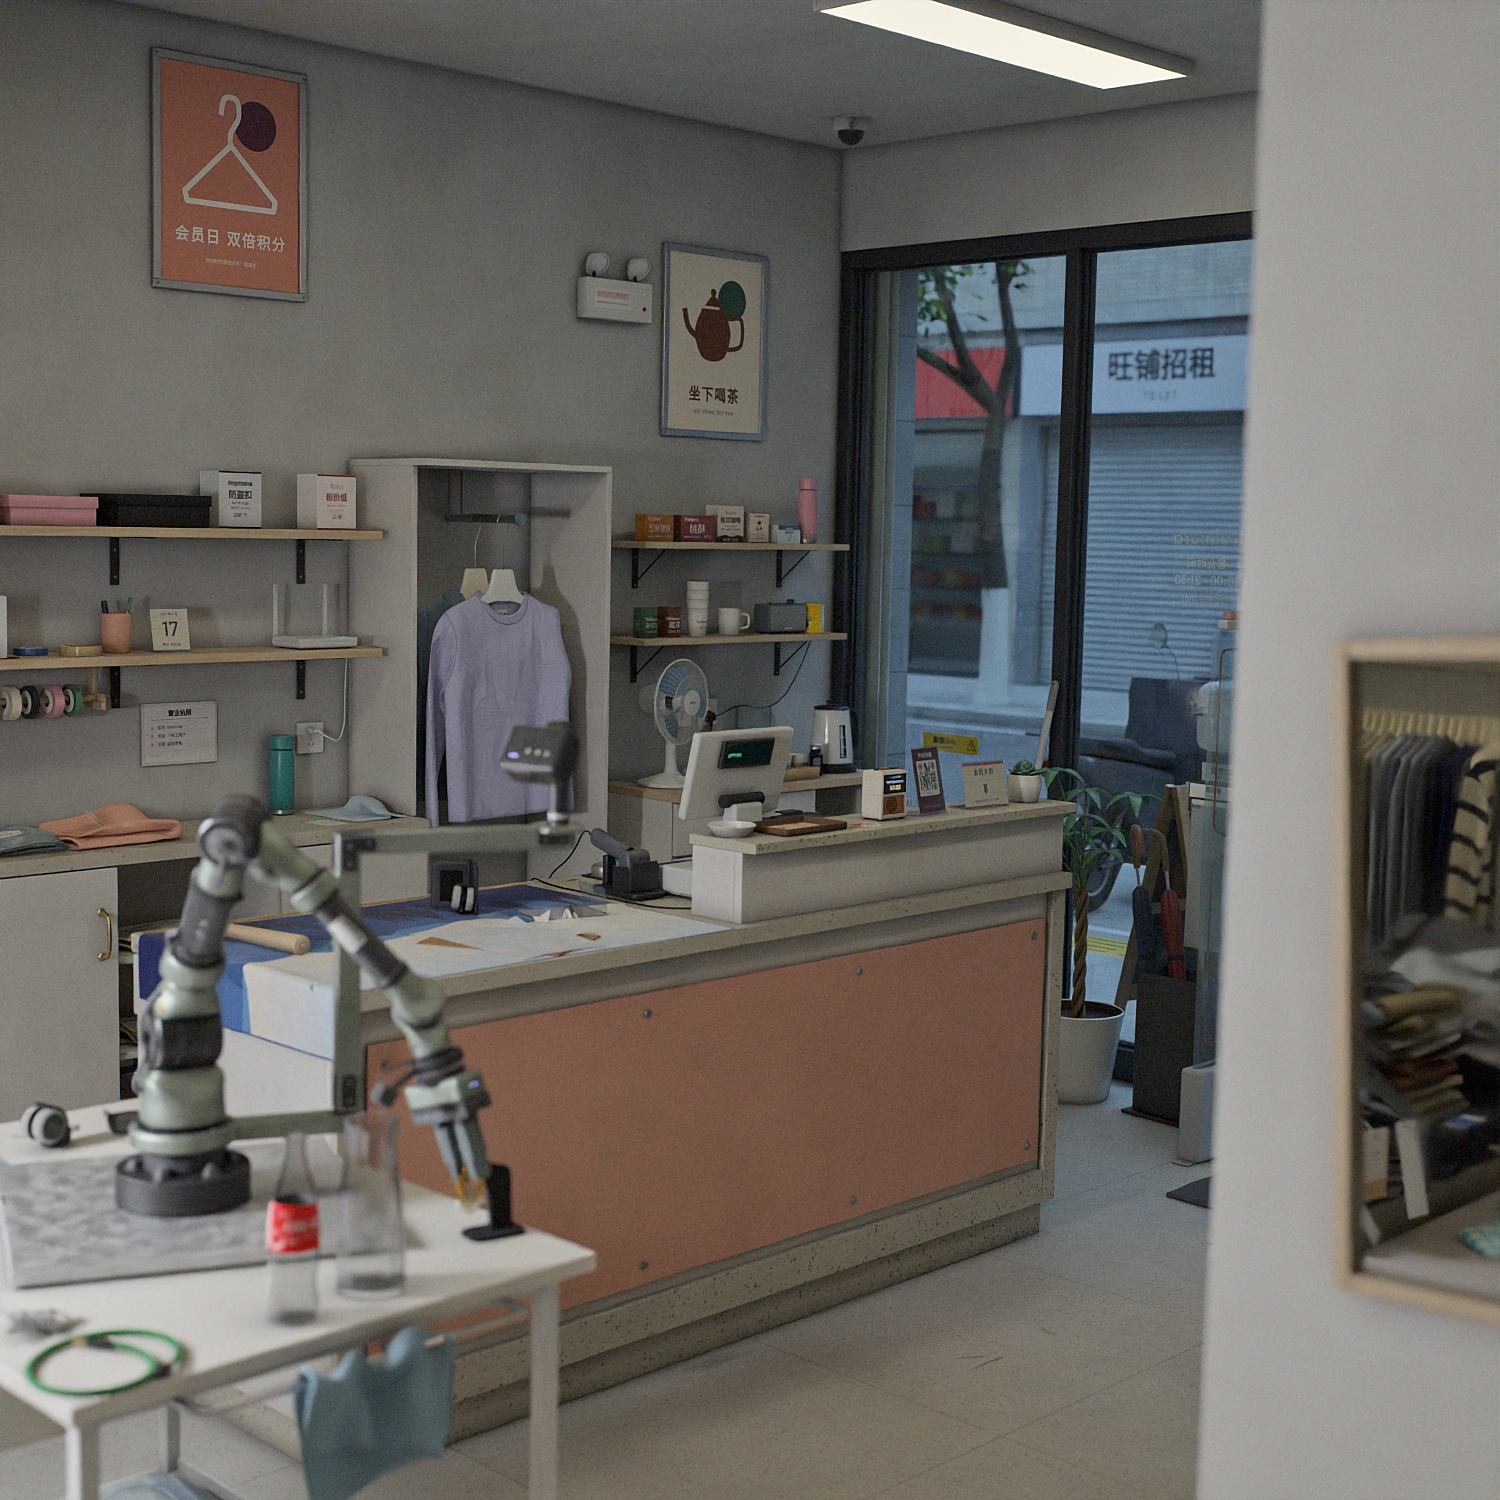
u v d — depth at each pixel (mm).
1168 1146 6046
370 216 5996
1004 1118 5103
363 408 6037
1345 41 1798
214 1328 2365
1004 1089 5093
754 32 5606
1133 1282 4938
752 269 7066
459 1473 3872
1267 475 1876
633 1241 4262
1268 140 1855
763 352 7124
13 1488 3770
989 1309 4748
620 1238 4236
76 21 5327
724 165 6944
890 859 4731
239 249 5703
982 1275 4965
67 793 5496
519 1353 4064
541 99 6389
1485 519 1738
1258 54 5730
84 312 5412
